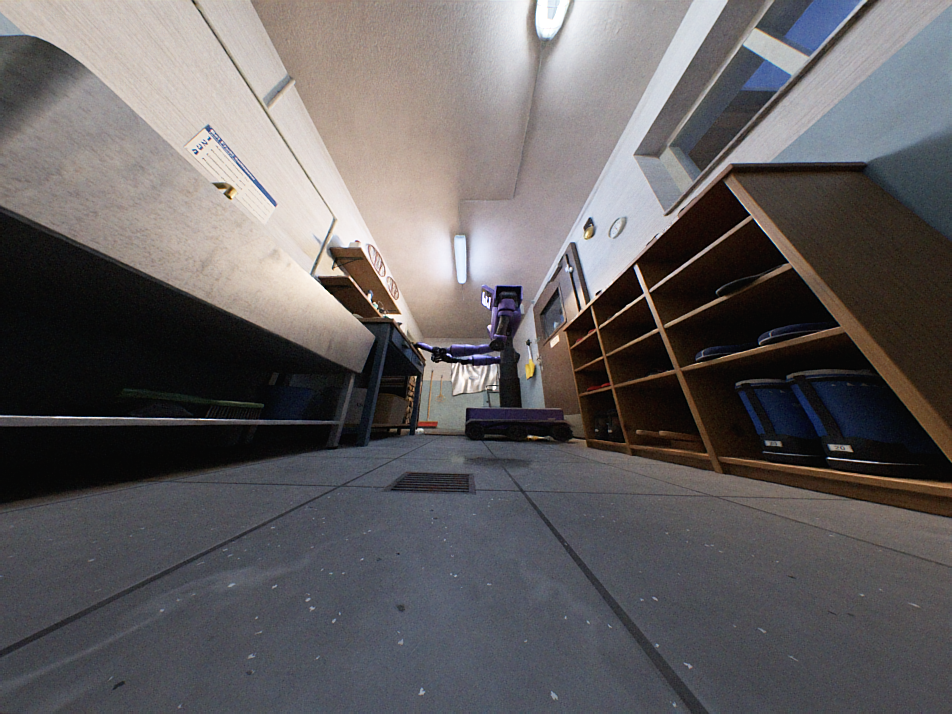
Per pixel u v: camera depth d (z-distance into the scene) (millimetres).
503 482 404
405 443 1104
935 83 423
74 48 517
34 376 478
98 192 276
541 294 2608
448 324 3895
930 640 113
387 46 1021
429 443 1128
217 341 591
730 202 576
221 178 823
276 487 349
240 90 885
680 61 949
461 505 287
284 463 542
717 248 547
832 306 362
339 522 233
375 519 242
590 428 1117
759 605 134
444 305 3267
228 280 427
